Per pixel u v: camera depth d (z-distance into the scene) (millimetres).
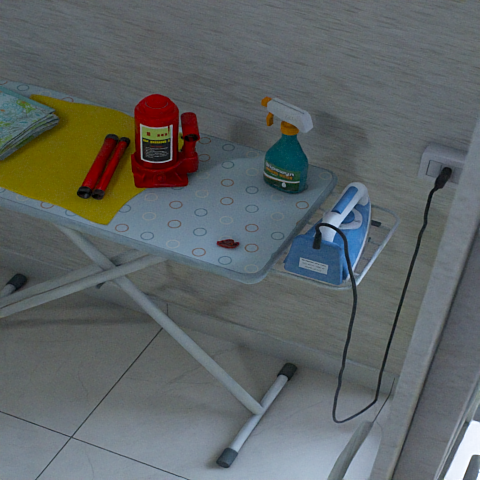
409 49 1937
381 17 1905
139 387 2822
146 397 2802
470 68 1920
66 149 2205
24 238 2936
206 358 2638
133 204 2108
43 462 2654
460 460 2721
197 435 2731
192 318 2917
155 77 2242
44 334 2924
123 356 2888
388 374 2780
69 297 3018
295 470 2676
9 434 2704
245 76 2143
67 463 2656
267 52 2071
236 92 2188
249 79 2145
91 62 2280
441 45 1904
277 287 2672
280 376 2835
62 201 2102
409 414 1203
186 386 2832
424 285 2449
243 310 2810
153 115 2002
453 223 928
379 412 2808
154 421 2752
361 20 1926
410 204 2256
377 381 2819
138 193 2128
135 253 2438
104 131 2249
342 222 2008
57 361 2865
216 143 2243
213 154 2219
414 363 1117
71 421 2739
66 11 2188
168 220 2083
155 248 2035
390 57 1968
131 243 2046
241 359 2902
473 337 1095
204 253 2029
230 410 2788
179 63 2184
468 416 2668
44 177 2146
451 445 1722
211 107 2250
